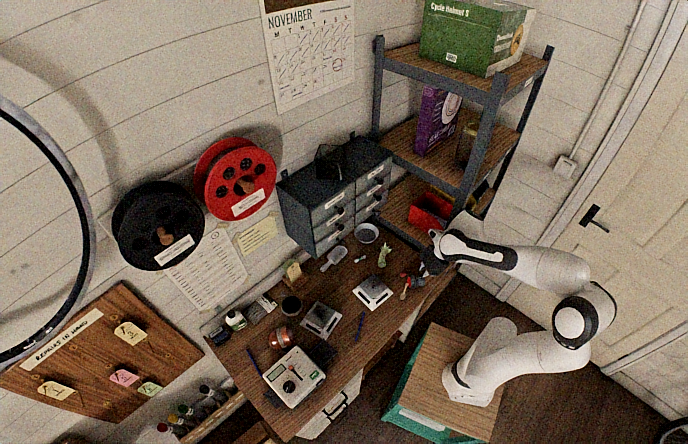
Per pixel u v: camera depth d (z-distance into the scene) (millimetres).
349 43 788
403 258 1243
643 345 1314
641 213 1058
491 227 1789
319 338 1013
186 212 595
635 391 1460
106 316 629
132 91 462
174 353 902
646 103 844
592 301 526
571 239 1407
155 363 851
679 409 1228
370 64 906
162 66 479
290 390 806
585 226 1305
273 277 1119
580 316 506
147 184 547
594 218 1252
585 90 997
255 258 1011
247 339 1003
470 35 705
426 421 1336
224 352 967
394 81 1050
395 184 1537
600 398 1507
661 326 1178
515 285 1871
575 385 1591
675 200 912
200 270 836
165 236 538
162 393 983
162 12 421
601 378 1596
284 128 801
